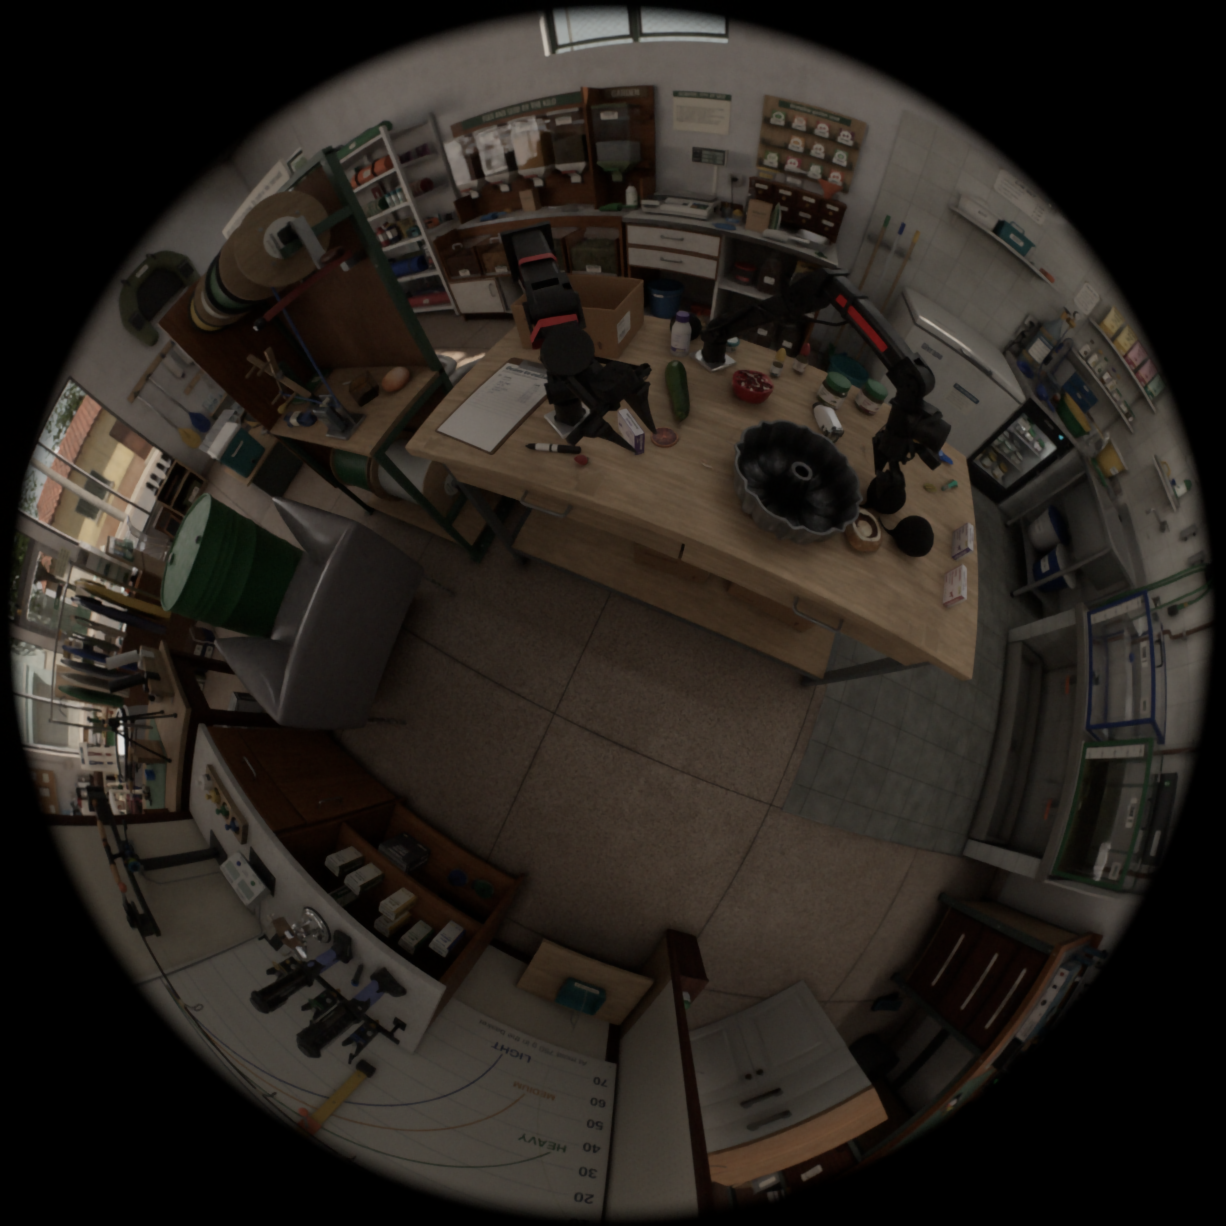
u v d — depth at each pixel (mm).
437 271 1810
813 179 718
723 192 1056
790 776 1258
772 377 729
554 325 328
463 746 1380
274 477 1775
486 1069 419
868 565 586
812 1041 557
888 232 785
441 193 1299
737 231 1027
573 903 1176
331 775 1071
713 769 1296
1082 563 723
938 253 689
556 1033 683
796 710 1327
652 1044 564
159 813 417
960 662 516
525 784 1327
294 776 888
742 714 1343
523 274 331
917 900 980
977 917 636
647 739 1347
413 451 749
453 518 1293
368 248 403
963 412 1156
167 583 759
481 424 731
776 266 1195
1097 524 601
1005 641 1271
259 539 1124
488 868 1148
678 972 819
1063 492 934
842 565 590
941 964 628
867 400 647
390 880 834
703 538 620
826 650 1187
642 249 1321
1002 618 1307
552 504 802
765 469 647
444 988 468
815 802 1212
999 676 1228
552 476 677
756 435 586
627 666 1426
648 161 943
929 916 928
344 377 939
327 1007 313
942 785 1137
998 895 776
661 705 1377
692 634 1442
